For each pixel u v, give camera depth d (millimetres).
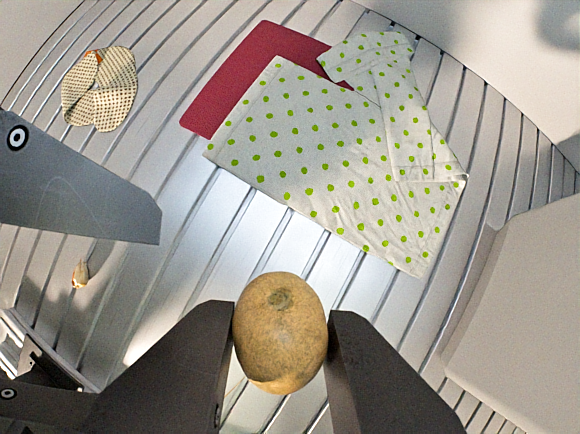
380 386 75
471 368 252
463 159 391
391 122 378
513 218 329
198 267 341
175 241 353
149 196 75
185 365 75
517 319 228
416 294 354
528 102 392
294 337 84
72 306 317
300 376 87
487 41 345
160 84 388
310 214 358
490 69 394
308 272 361
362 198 364
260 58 388
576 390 111
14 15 269
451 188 379
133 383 64
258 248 350
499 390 192
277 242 353
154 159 358
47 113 357
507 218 388
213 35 395
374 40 401
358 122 379
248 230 352
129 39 387
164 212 348
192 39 392
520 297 242
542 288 214
